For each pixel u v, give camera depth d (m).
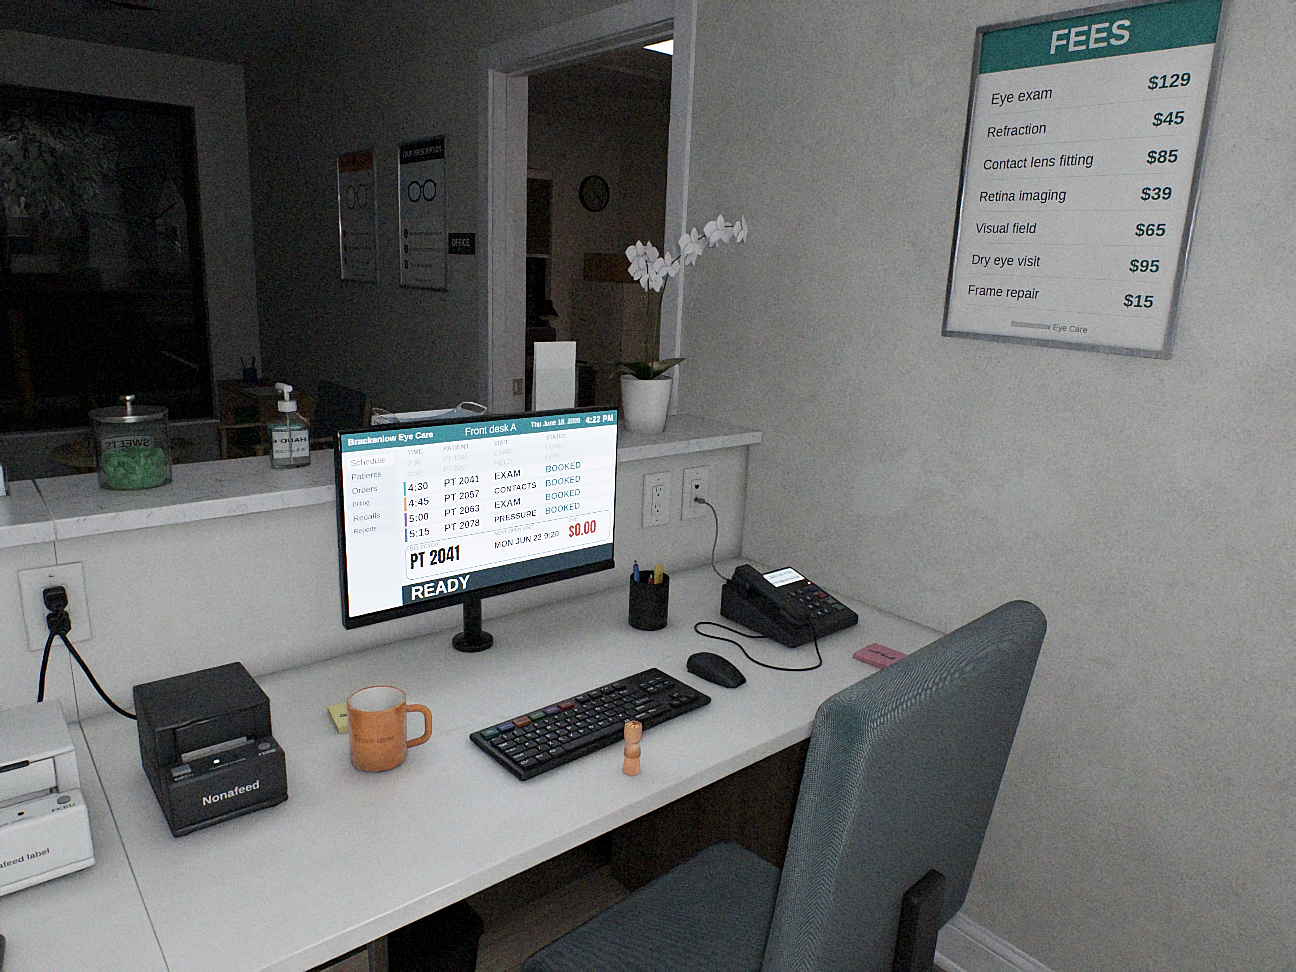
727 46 2.042
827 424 1.959
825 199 1.883
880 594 1.905
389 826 1.104
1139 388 1.440
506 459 1.504
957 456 1.718
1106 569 1.520
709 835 1.803
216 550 1.391
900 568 1.856
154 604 1.348
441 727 1.345
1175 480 1.415
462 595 1.506
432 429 1.402
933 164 1.676
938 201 1.678
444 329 3.318
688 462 2.029
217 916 0.938
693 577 2.048
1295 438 1.278
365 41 3.543
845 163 1.831
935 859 1.033
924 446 1.773
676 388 2.325
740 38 2.008
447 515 1.454
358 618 1.390
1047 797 1.659
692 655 1.577
